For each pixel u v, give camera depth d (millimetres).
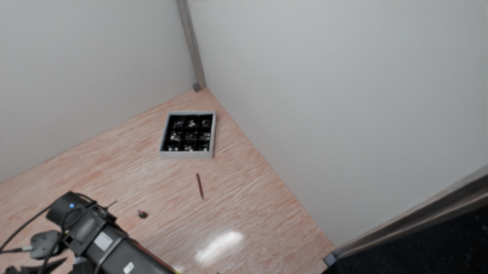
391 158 352
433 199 288
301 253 724
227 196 830
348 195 515
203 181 861
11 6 543
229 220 784
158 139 962
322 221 720
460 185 244
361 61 313
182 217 790
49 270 503
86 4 636
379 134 351
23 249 390
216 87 986
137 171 884
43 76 698
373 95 325
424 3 213
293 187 792
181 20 832
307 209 781
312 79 426
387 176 379
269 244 741
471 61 204
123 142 956
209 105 1057
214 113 966
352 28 299
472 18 187
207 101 1070
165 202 818
